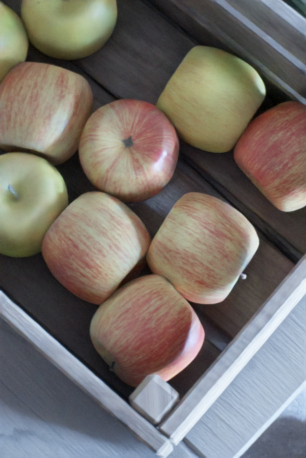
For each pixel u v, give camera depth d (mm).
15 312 744
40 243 875
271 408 897
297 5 936
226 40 908
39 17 884
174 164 881
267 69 903
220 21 874
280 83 900
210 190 933
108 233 842
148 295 835
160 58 945
